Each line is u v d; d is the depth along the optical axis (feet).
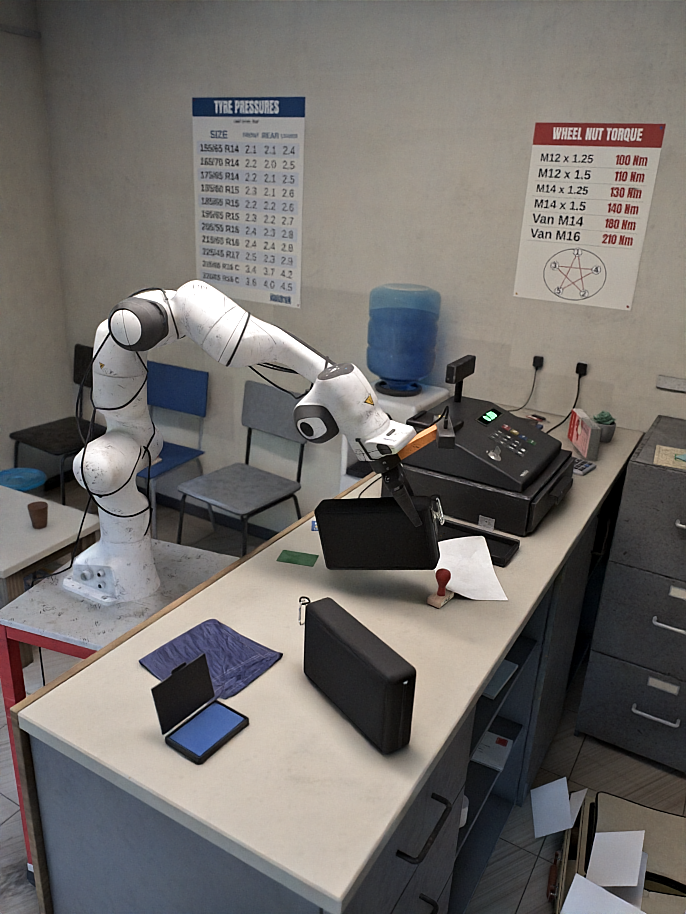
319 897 2.941
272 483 10.703
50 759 3.841
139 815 3.551
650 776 7.715
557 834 6.976
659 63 7.468
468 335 9.368
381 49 8.872
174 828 3.427
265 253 10.575
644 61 7.529
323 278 10.213
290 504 11.736
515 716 6.679
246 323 4.560
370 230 9.639
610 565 7.357
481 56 8.316
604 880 5.808
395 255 9.561
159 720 3.589
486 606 4.916
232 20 9.773
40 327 12.787
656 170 7.752
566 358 8.818
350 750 3.635
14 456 12.383
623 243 8.121
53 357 13.163
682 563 6.985
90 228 12.216
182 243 11.311
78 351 12.796
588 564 7.269
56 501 13.262
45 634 5.104
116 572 5.390
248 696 3.973
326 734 3.731
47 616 5.254
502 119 8.398
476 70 8.387
